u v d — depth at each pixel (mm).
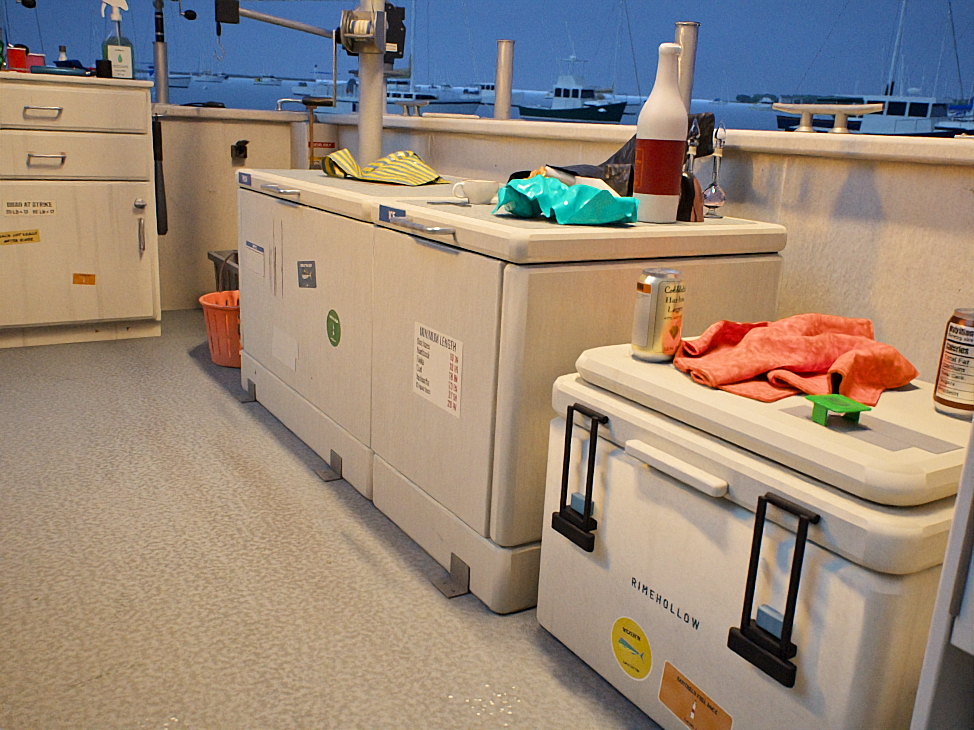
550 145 2329
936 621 785
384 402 1720
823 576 909
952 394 1030
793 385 1092
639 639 1171
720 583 1035
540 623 1377
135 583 1482
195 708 1179
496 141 2547
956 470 897
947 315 1454
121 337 3034
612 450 1192
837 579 895
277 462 2028
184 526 1693
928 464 887
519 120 2623
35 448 2039
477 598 1488
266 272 2260
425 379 1560
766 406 1044
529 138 2407
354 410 1852
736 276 1519
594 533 1234
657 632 1140
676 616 1106
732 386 1102
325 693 1223
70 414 2275
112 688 1211
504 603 1430
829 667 914
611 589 1214
